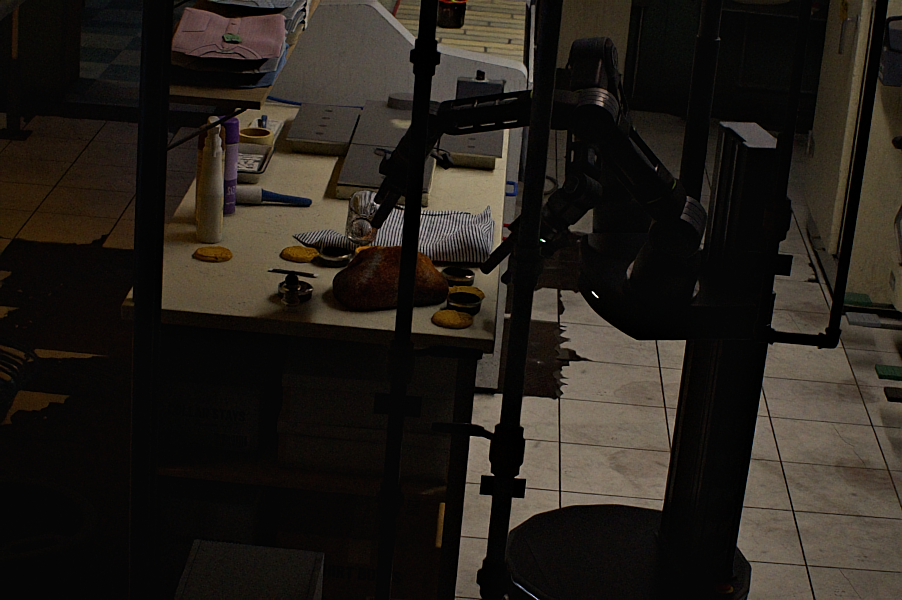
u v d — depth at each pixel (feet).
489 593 8.933
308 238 14.932
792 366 21.316
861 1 22.216
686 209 13.233
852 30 22.679
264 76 13.370
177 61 13.247
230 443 14.210
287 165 16.723
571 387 20.269
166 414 14.150
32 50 28.595
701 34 13.549
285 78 18.793
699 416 14.552
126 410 18.840
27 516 16.202
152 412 7.521
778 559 16.991
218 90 13.087
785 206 8.507
